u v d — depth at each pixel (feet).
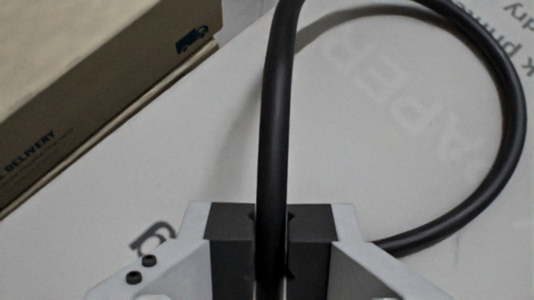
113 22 0.692
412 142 0.539
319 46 0.578
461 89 0.567
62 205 0.495
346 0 0.604
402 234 0.483
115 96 0.806
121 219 0.493
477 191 0.505
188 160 0.519
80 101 0.740
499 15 0.608
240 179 0.515
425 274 0.488
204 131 0.532
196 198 0.505
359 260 0.271
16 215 0.490
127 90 0.822
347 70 0.568
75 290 0.467
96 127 0.829
